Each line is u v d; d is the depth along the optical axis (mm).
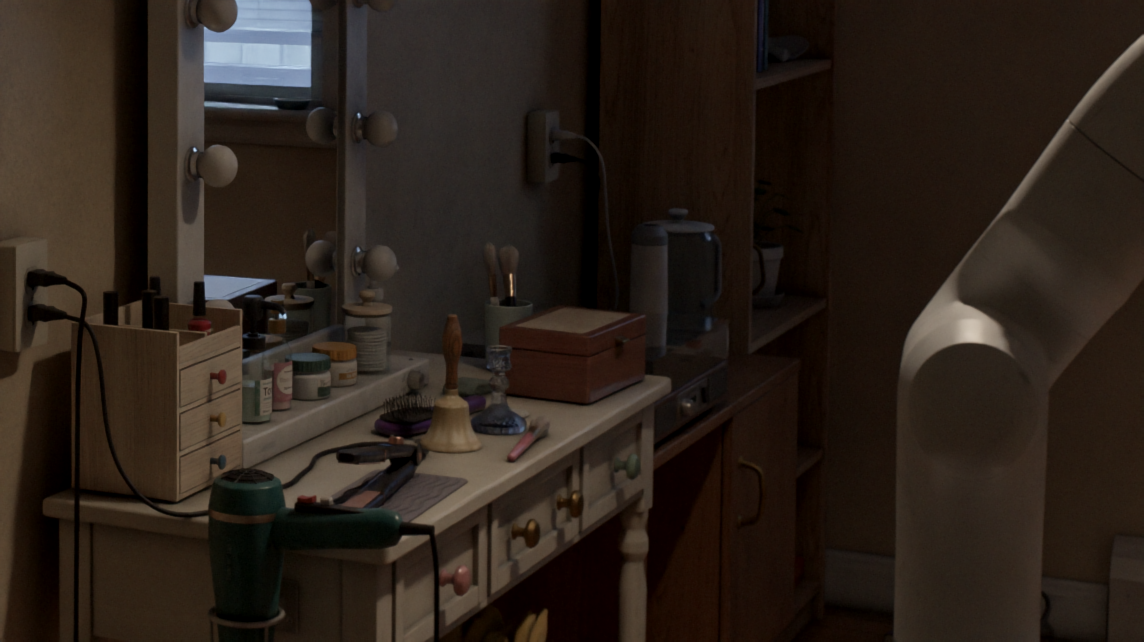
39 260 2953
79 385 2912
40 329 2961
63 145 3062
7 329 2918
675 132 4670
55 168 3047
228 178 3137
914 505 1930
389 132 3576
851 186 5250
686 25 4646
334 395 3381
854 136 5240
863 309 5255
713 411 4113
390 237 3962
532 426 3284
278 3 3392
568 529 3364
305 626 2860
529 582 3871
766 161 5203
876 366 5251
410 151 4020
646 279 4353
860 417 5274
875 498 5271
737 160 4617
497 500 3123
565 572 3842
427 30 4063
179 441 2955
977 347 1851
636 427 3635
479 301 4313
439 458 3188
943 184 5160
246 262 3336
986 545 1908
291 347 3451
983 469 1854
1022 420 1839
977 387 1838
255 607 2772
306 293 3505
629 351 3613
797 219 5180
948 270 5167
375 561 2785
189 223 3172
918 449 1882
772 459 4419
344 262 3601
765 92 5194
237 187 3304
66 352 3087
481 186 4301
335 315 3595
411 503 2948
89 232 3125
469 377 3692
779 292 5109
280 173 3417
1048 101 5050
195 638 2930
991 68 5098
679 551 4242
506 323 3711
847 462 5294
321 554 2817
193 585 2926
